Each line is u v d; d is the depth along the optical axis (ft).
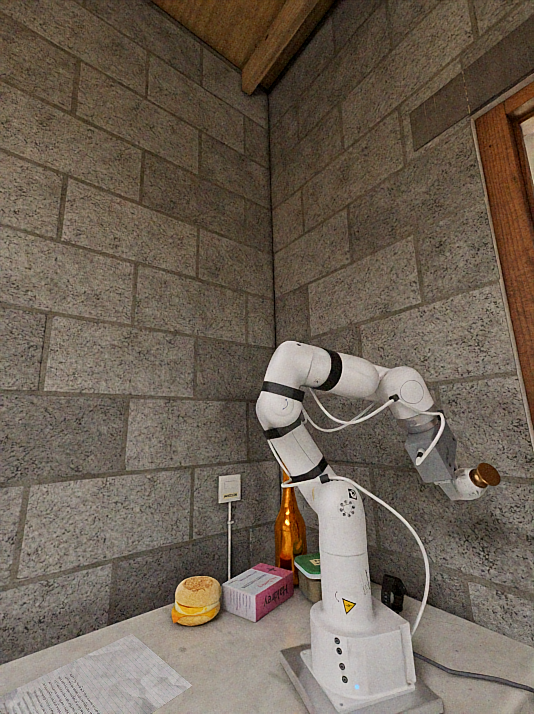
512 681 1.765
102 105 3.865
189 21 4.812
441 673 1.839
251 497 4.055
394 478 3.136
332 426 3.782
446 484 2.025
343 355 2.079
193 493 3.638
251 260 4.798
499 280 2.682
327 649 1.679
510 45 2.802
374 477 3.300
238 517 3.901
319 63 4.750
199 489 3.680
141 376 3.532
